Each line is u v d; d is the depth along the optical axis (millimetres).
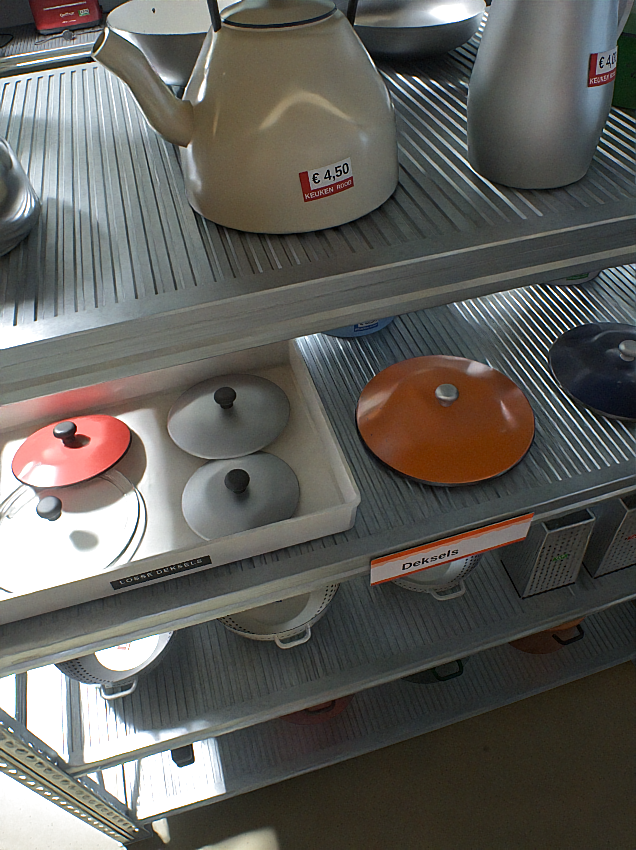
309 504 770
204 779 1252
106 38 401
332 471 799
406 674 1039
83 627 677
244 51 420
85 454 793
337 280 442
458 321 1002
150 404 902
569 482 776
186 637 1065
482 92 479
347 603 1094
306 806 1314
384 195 496
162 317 422
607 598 1072
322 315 463
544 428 841
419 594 1099
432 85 682
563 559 1026
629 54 585
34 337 410
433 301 481
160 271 456
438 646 1031
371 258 453
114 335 421
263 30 417
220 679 1013
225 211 477
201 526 743
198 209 499
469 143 525
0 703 1490
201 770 1264
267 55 417
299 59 419
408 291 473
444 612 1073
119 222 508
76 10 2435
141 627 701
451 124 612
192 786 1243
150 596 699
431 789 1324
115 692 1006
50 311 429
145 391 908
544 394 881
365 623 1065
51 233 502
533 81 448
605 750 1355
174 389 918
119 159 596
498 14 445
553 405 866
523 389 890
